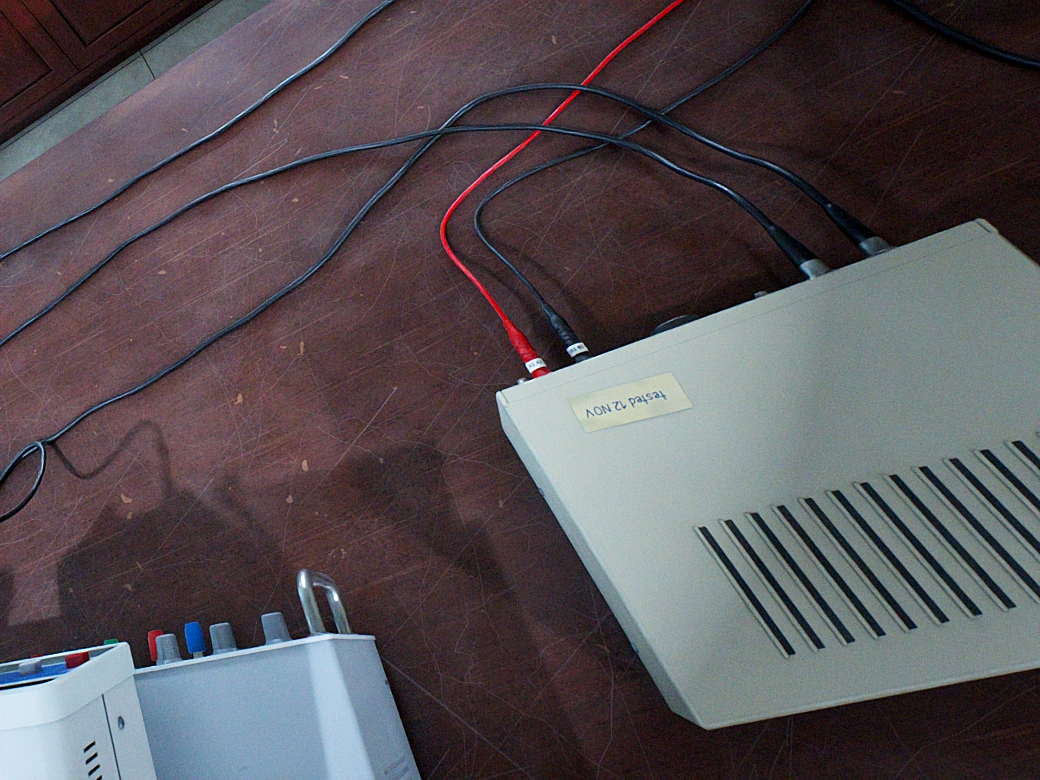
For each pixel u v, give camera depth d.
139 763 0.345
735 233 0.472
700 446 0.362
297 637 0.469
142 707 0.414
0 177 2.234
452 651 0.457
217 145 0.730
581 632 0.429
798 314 0.363
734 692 0.320
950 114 0.440
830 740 0.362
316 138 0.672
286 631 0.442
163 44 2.101
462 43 0.634
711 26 0.533
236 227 0.677
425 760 0.442
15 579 0.642
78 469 0.656
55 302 0.749
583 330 0.494
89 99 2.169
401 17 0.679
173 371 0.647
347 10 0.716
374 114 0.650
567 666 0.426
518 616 0.447
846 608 0.314
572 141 0.550
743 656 0.324
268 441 0.575
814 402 0.347
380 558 0.500
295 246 0.636
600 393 0.393
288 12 0.755
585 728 0.411
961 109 0.438
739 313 0.376
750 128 0.492
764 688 0.316
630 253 0.498
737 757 0.376
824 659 0.311
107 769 0.321
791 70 0.494
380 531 0.507
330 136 0.665
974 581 0.298
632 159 0.523
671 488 0.361
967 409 0.320
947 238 0.346
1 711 0.315
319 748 0.361
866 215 0.441
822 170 0.462
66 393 0.699
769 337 0.365
